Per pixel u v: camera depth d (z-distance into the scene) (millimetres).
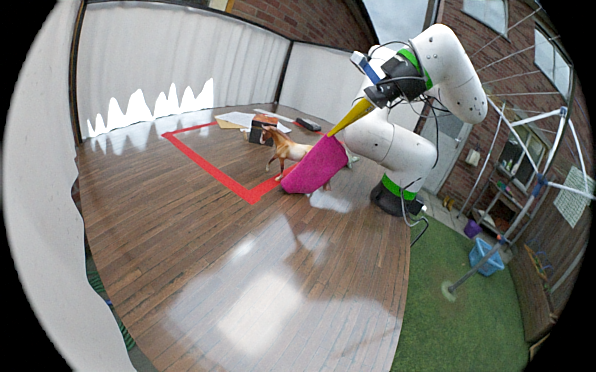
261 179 521
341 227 434
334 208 493
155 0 337
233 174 505
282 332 202
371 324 230
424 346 632
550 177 1000
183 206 352
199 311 192
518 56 896
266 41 1089
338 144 440
